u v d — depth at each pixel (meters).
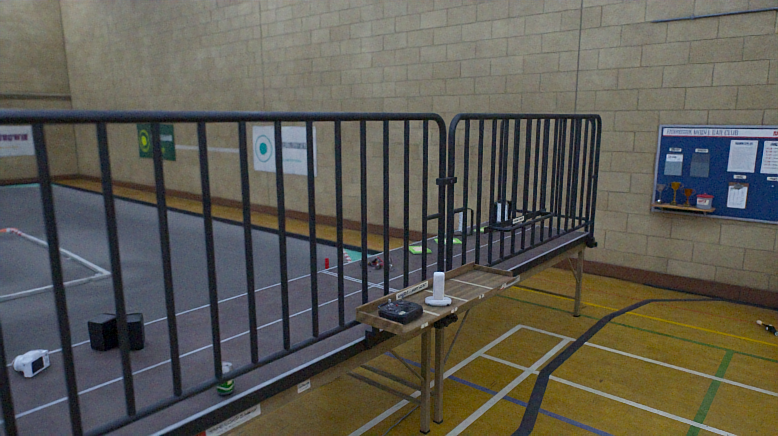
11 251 7.347
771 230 5.055
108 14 13.235
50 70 15.094
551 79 6.214
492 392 3.567
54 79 15.198
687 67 5.302
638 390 3.590
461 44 6.916
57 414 1.877
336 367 2.425
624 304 5.231
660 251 5.723
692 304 5.226
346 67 8.293
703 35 5.173
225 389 1.988
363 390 3.599
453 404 3.421
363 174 2.315
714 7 5.081
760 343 4.326
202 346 2.430
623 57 5.672
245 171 1.841
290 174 9.574
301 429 3.151
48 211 1.389
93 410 1.902
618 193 5.916
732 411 3.332
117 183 14.336
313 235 2.127
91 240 7.993
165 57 11.773
